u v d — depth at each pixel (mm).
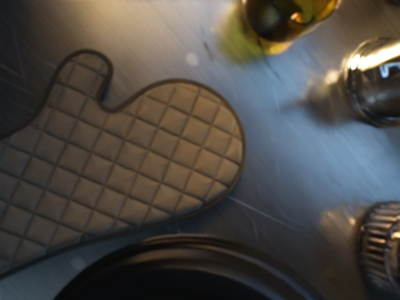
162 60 491
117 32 483
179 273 79
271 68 514
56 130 440
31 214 433
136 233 478
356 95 518
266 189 507
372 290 526
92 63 451
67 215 439
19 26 464
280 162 512
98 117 450
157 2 493
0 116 457
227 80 504
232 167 474
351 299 521
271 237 506
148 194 455
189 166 464
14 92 461
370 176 532
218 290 78
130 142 453
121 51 483
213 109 471
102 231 448
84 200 442
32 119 446
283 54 518
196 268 79
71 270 464
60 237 438
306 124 520
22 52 464
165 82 473
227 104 484
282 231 509
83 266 466
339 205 523
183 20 497
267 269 85
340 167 525
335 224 521
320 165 521
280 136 513
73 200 441
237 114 504
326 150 523
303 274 511
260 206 505
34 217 433
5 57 460
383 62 475
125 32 485
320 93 525
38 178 435
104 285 79
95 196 445
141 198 453
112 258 89
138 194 453
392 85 466
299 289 84
